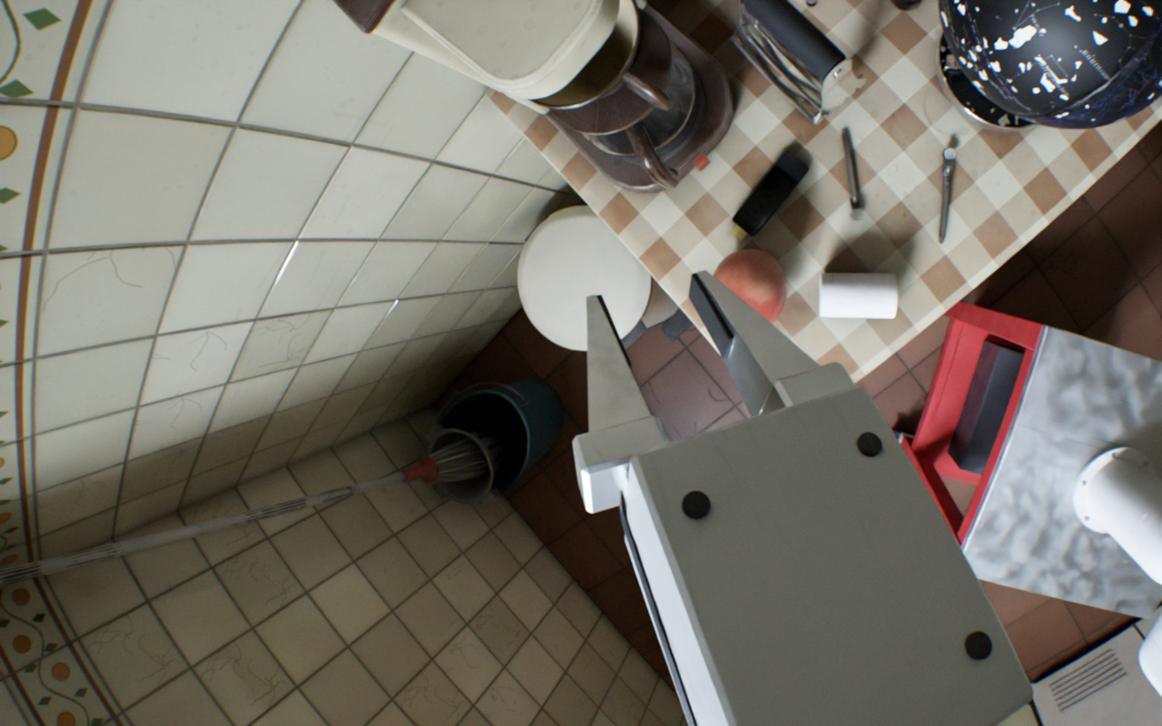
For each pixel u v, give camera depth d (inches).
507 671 49.48
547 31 10.64
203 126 14.74
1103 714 33.89
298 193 21.13
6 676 19.63
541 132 23.59
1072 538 22.40
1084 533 22.09
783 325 21.59
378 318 36.96
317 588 41.24
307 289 27.58
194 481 34.48
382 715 37.81
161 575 31.92
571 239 37.82
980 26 10.50
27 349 14.75
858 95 18.34
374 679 39.57
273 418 36.92
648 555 5.01
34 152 10.29
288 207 21.36
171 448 28.76
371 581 45.62
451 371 60.93
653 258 23.03
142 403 23.32
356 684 38.12
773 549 4.09
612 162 21.15
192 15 11.25
